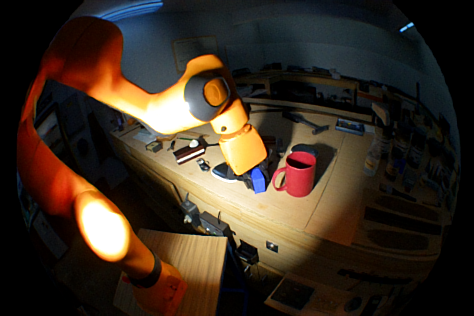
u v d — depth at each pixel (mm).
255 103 1219
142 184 1574
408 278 166
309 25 2226
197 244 557
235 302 999
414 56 970
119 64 197
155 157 790
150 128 341
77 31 63
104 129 2131
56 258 880
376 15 819
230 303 994
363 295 335
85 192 229
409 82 1449
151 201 1919
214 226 601
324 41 2270
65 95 1311
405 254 195
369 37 1599
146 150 877
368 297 312
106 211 203
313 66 2677
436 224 159
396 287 212
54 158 150
